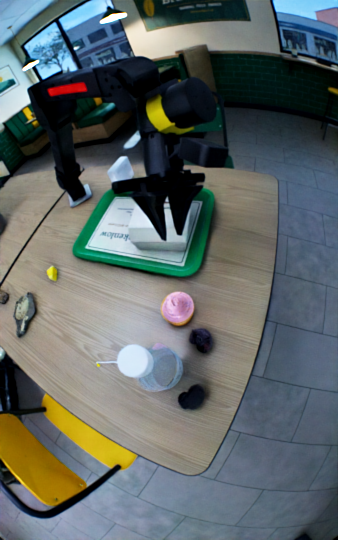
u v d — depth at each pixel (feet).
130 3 4.448
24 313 1.606
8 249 2.351
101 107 8.411
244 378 0.966
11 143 10.853
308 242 3.589
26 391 3.711
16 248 2.291
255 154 5.548
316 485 0.987
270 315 3.194
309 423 1.897
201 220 1.627
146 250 1.642
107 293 1.554
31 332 1.568
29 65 7.458
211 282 1.350
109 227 1.913
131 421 1.012
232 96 7.440
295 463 1.554
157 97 0.697
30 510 0.483
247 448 2.100
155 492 2.013
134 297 1.469
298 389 2.330
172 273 1.406
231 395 0.939
